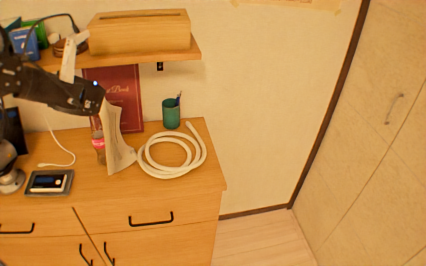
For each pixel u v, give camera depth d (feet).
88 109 1.821
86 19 2.333
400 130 2.582
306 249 4.694
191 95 3.191
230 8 2.601
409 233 2.446
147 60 2.123
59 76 1.659
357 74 3.192
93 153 2.736
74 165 2.578
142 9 2.414
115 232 2.692
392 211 2.727
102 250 2.892
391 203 2.747
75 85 1.642
